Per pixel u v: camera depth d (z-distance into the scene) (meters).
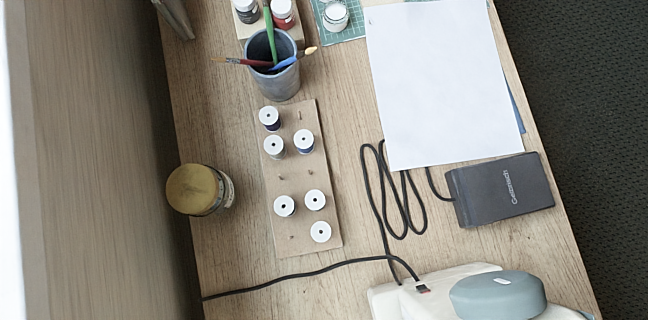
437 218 0.530
